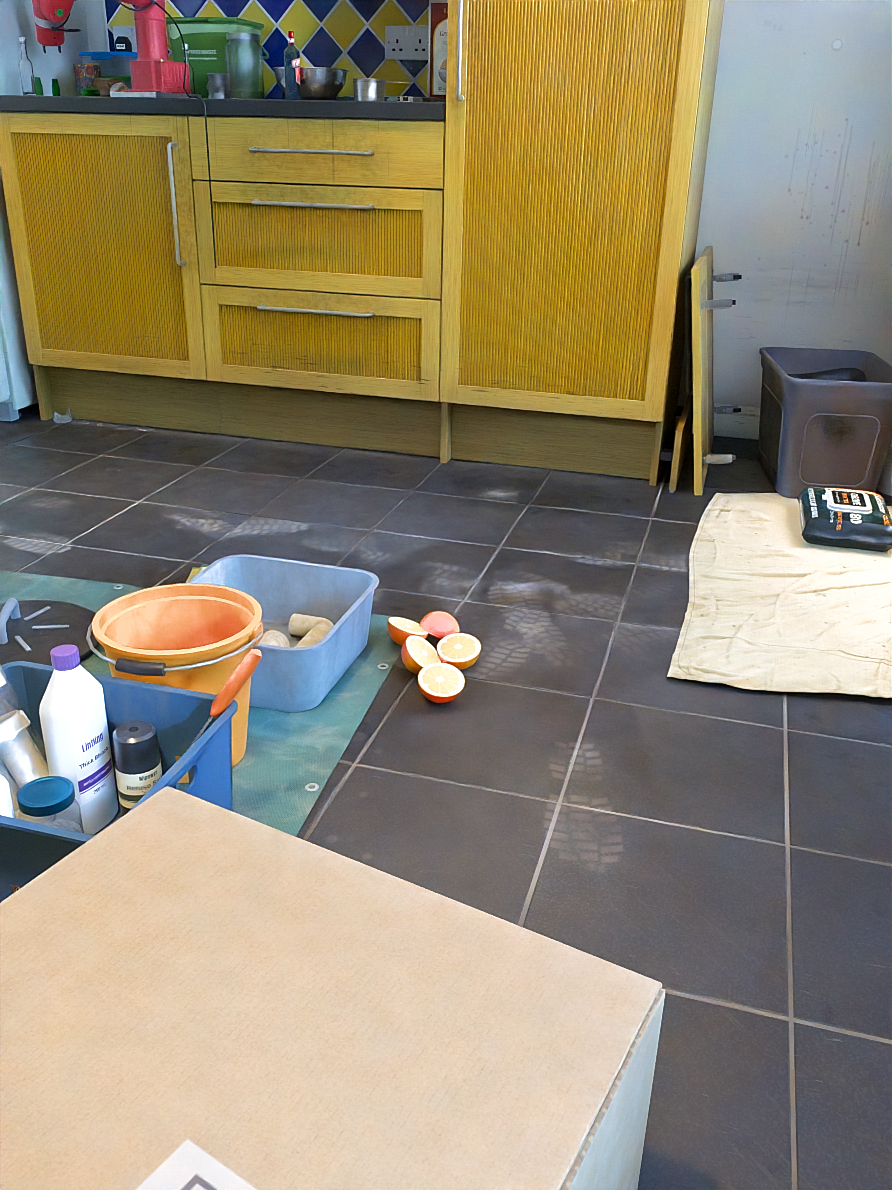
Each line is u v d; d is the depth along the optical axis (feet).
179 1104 2.220
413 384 9.170
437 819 4.562
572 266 8.407
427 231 8.605
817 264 9.675
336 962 2.608
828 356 9.436
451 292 8.750
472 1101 2.243
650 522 8.142
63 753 4.151
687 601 6.760
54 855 3.504
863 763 5.047
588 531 7.911
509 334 8.764
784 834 4.520
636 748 5.125
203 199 9.046
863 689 5.651
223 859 2.965
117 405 10.371
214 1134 2.156
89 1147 2.122
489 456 9.463
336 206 8.617
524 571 7.165
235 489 8.646
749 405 10.353
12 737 4.273
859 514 7.645
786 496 8.727
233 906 2.787
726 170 9.581
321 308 9.134
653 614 6.565
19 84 9.806
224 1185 2.052
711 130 9.486
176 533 7.686
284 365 9.464
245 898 2.817
